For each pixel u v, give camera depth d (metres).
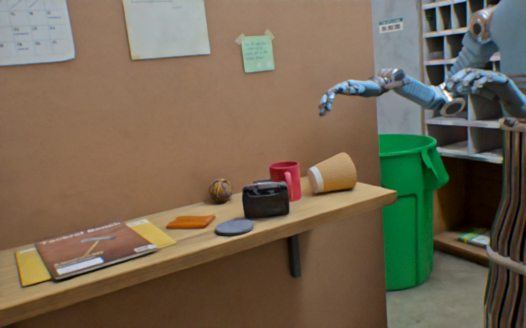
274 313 1.528
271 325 1.528
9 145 1.072
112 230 1.122
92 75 1.144
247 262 1.448
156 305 1.311
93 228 1.152
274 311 1.527
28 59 1.065
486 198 3.048
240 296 1.451
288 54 1.424
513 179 1.318
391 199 1.248
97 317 1.230
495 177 2.962
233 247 1.016
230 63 1.329
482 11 1.359
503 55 1.290
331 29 1.494
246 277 1.453
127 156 1.214
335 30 1.502
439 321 2.219
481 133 2.677
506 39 1.263
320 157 1.540
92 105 1.153
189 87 1.275
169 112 1.256
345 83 1.356
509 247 1.355
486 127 2.693
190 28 1.251
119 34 1.163
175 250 0.986
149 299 1.298
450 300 2.395
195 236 1.059
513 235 1.317
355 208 1.185
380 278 1.763
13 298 0.834
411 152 2.343
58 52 1.095
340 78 1.539
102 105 1.165
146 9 1.186
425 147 2.386
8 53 1.044
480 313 2.252
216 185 1.286
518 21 1.220
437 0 2.631
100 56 1.147
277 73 1.413
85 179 1.168
